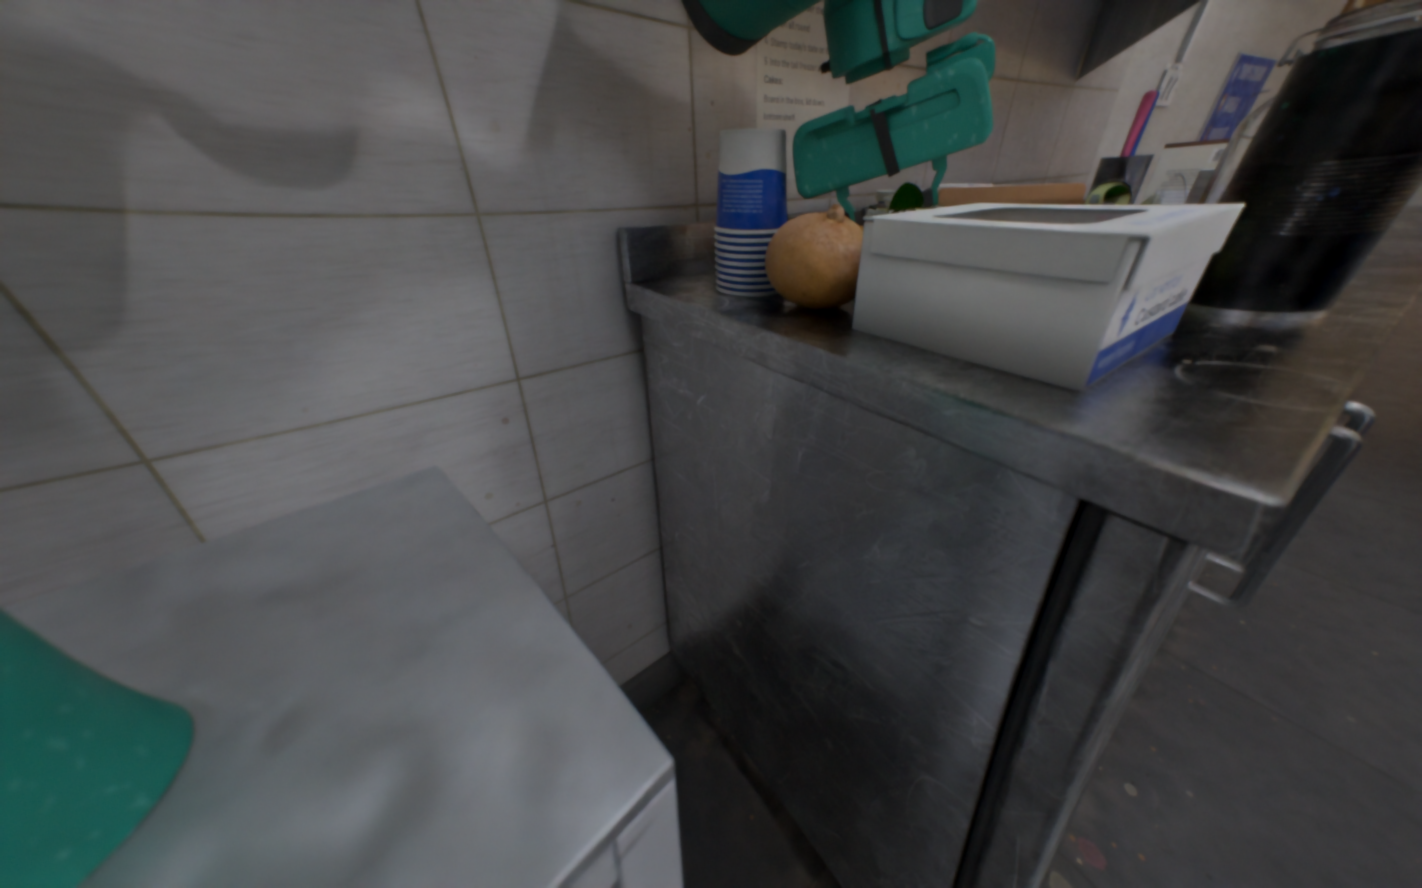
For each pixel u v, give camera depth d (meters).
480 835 0.251
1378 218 0.454
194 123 0.433
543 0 0.539
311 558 0.418
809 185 0.564
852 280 0.506
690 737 1.016
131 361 0.456
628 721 0.294
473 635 0.347
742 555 0.692
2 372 0.427
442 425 0.615
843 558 0.523
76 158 0.411
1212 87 1.958
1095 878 0.860
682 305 0.586
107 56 0.406
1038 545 0.355
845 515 0.501
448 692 0.313
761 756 0.837
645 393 0.791
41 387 0.438
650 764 0.274
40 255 0.417
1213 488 0.259
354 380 0.545
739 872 0.843
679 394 0.697
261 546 0.433
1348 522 1.663
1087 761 0.481
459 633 0.349
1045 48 1.179
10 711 0.241
